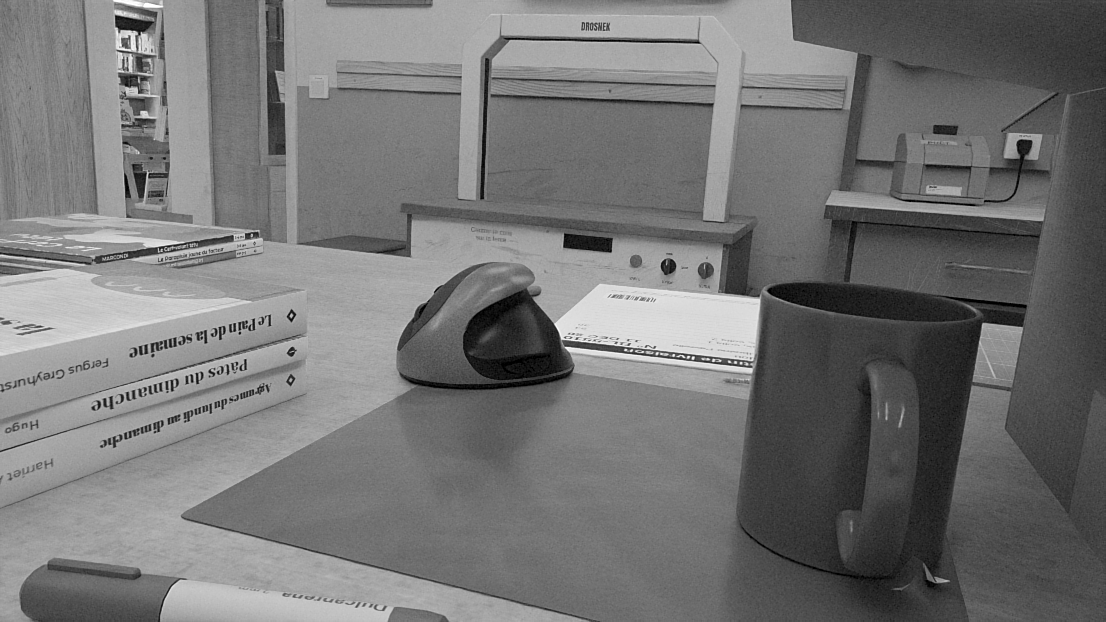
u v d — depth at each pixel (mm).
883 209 1852
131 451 374
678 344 641
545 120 2907
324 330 627
